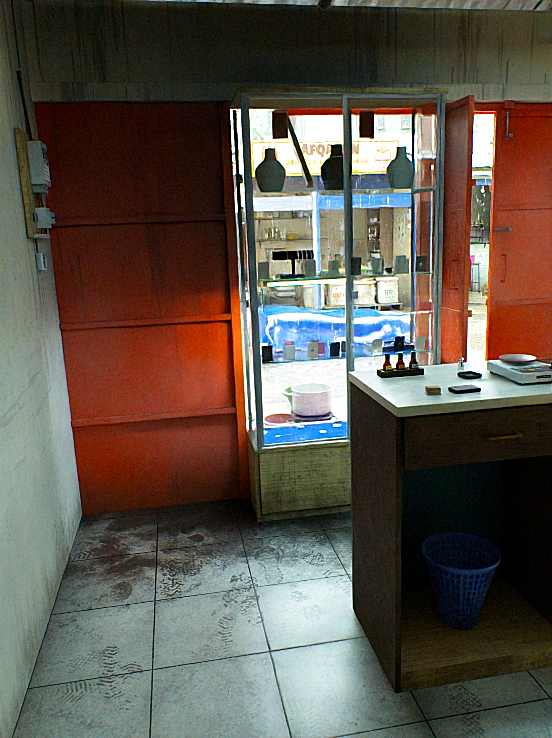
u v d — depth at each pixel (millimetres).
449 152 2959
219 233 3009
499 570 2358
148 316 3030
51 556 2419
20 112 2466
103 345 3020
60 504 2664
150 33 2745
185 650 2097
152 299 3016
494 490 2280
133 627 2234
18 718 1824
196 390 3150
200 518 3091
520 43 3051
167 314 3044
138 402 3109
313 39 2874
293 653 2060
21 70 2543
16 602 1898
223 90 2840
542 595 2086
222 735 1731
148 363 3078
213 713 1813
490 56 3038
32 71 2693
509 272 3322
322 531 2904
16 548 1943
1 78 2203
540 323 3419
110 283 2965
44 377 2537
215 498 3291
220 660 2040
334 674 1954
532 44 3063
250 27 2814
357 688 1890
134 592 2459
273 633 2169
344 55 2913
